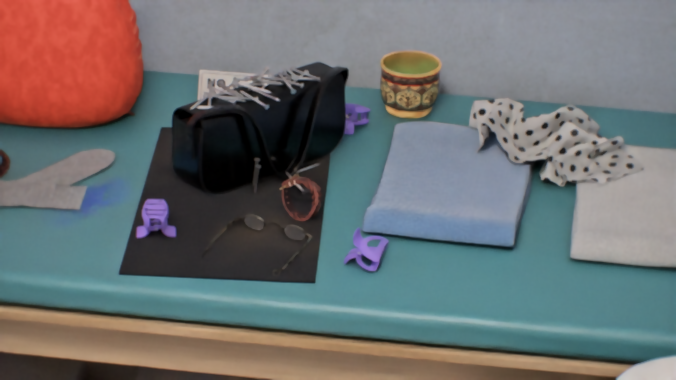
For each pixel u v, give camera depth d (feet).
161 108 9.668
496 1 9.751
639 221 8.628
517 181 8.917
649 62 9.812
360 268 8.339
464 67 9.983
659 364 6.255
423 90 9.510
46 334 8.553
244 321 8.160
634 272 8.355
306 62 10.100
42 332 8.550
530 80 9.968
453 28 9.869
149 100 9.745
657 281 8.291
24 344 8.603
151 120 9.548
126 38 9.243
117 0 9.192
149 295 8.167
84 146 9.288
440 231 8.504
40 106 9.278
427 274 8.306
